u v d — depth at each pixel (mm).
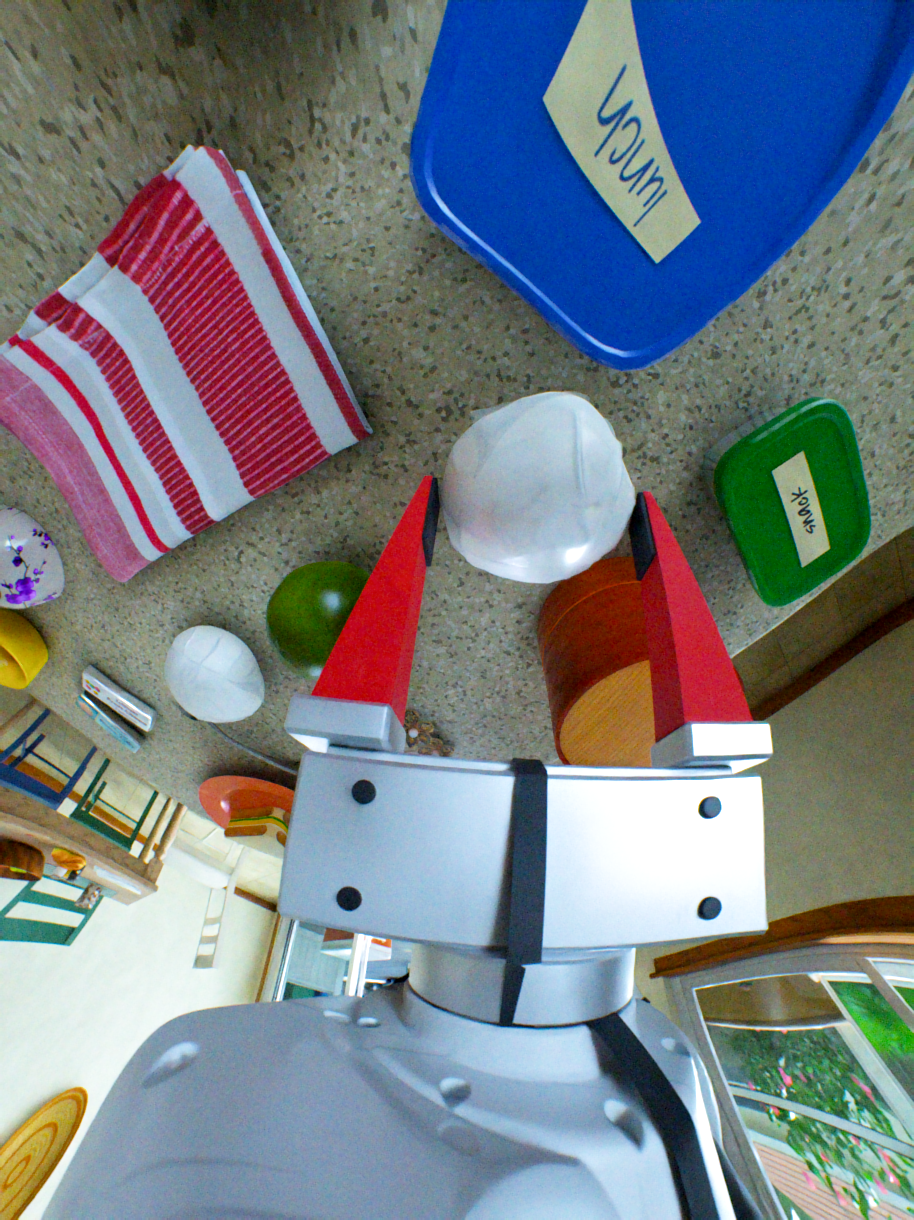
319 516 261
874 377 181
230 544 274
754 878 85
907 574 1181
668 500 242
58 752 2261
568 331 152
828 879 986
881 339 171
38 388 194
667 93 105
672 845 92
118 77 140
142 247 151
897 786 992
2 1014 1898
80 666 360
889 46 104
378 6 127
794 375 186
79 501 237
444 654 319
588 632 226
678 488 237
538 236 130
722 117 107
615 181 115
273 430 216
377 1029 75
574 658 223
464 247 135
